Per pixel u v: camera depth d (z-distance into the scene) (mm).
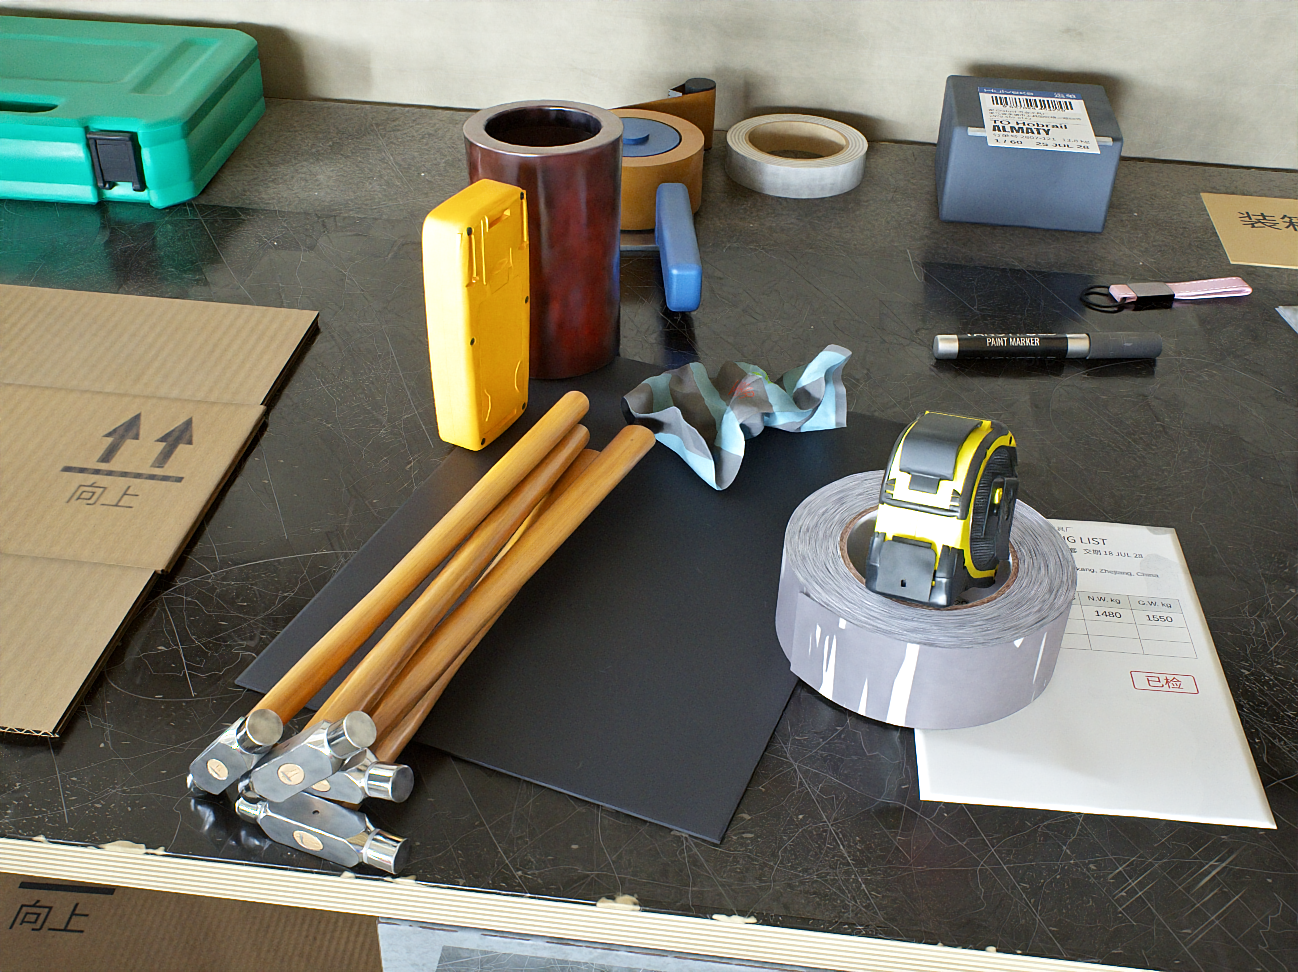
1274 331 972
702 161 1071
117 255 1010
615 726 651
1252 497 815
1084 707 673
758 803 620
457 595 665
